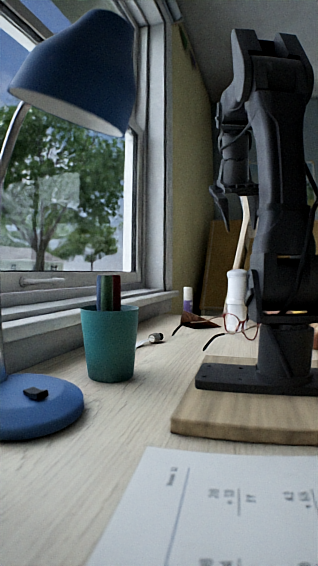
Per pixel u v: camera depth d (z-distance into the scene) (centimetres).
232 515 14.1
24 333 38.1
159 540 12.4
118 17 18.1
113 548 11.7
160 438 23.6
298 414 23.5
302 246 29.5
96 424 25.7
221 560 10.9
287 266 30.3
